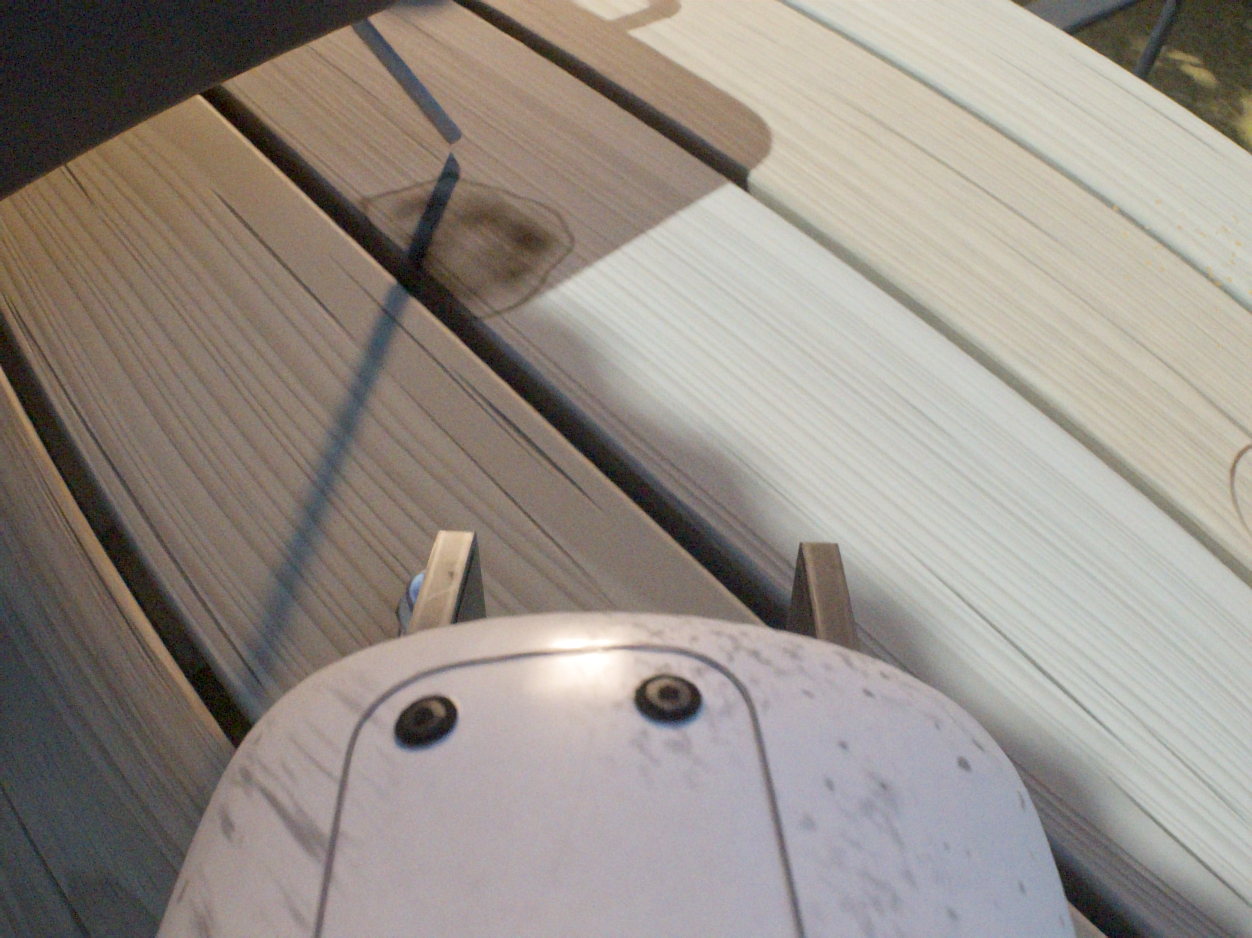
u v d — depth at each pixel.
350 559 0.293
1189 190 0.445
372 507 0.304
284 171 0.419
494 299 0.359
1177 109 0.492
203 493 0.302
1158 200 0.435
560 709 0.062
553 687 0.064
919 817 0.058
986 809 0.063
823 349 0.357
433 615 0.091
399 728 0.062
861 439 0.334
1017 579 0.306
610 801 0.055
